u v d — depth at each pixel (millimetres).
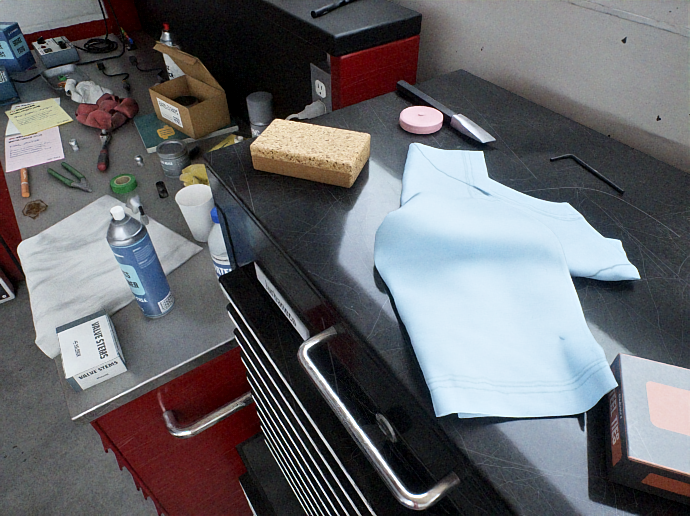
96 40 1968
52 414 2013
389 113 582
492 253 370
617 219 429
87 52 1907
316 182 480
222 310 921
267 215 443
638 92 598
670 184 465
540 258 366
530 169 489
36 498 1769
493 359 314
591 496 260
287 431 621
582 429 288
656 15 548
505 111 580
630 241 407
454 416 295
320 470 531
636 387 274
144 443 918
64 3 1989
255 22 1116
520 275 362
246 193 468
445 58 849
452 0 784
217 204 565
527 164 496
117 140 1399
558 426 289
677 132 579
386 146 527
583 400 295
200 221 1018
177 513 1149
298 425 566
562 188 464
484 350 315
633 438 252
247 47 1213
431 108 563
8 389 2104
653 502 257
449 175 476
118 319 910
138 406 846
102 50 1909
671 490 251
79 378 780
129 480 1809
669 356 324
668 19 540
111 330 835
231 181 484
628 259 392
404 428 340
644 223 424
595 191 460
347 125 563
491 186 467
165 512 1110
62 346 810
